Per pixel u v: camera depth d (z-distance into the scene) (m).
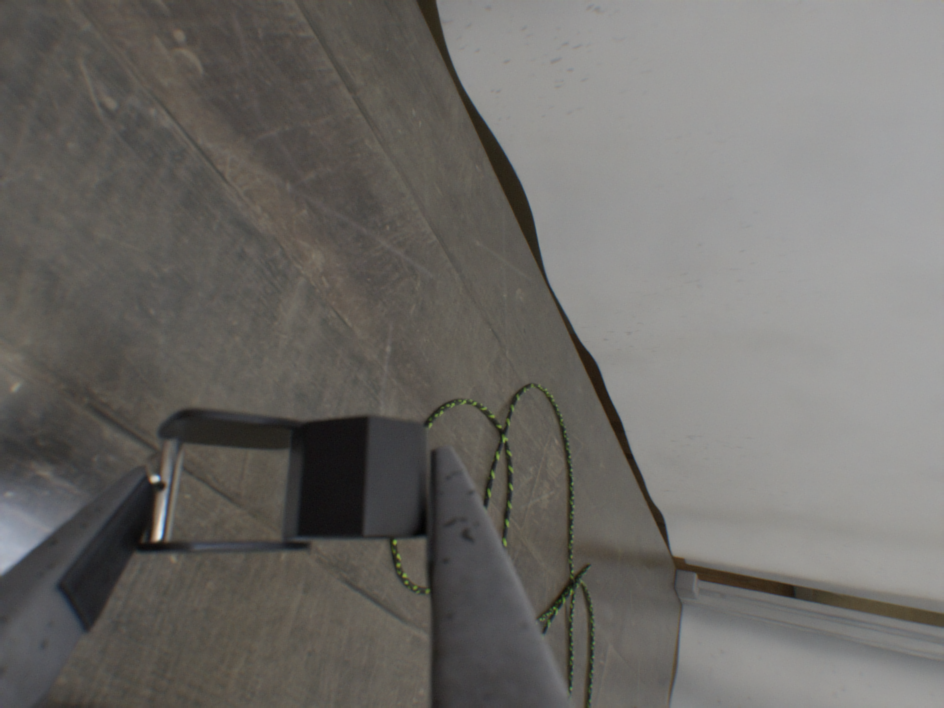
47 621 0.092
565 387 0.457
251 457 0.206
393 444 0.104
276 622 0.215
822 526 0.598
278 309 0.218
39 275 0.151
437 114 0.310
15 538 0.146
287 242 0.222
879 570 0.616
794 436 0.498
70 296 0.158
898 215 0.303
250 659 0.205
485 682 0.073
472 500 0.107
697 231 0.358
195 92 0.190
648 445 0.591
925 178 0.290
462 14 0.306
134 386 0.172
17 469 0.147
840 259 0.332
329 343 0.240
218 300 0.196
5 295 0.145
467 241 0.334
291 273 0.223
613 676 0.549
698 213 0.353
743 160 0.325
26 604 0.090
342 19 0.249
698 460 0.576
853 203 0.310
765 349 0.429
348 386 0.249
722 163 0.331
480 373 0.345
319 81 0.237
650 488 0.659
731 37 0.270
